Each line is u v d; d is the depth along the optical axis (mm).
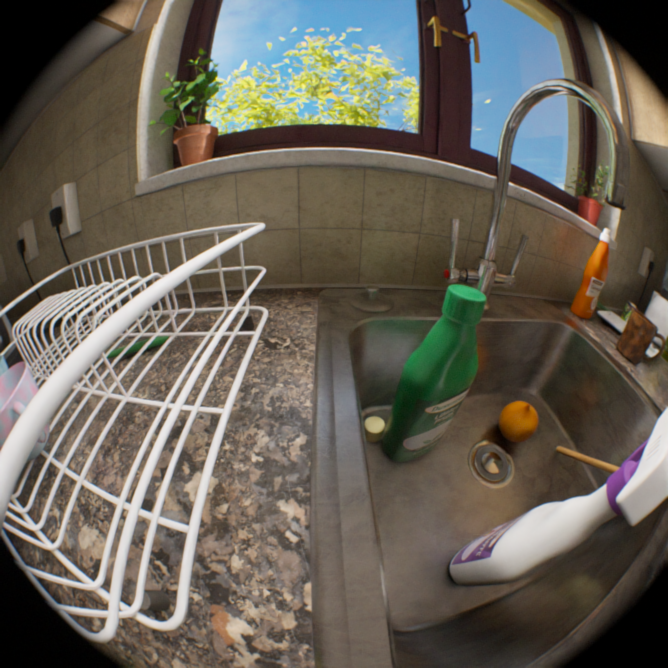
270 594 64
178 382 158
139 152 218
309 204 314
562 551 62
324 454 139
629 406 160
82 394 146
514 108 151
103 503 74
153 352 222
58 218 183
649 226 261
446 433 334
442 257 371
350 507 110
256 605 57
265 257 354
